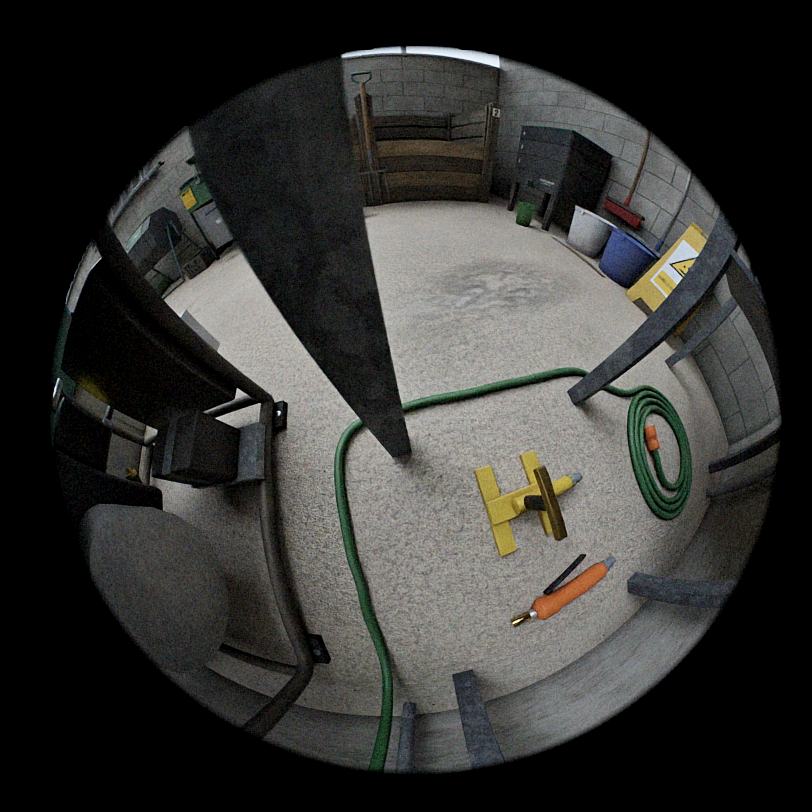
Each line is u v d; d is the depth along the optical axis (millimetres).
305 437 341
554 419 344
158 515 96
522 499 255
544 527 260
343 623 209
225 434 241
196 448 179
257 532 267
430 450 328
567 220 901
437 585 240
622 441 316
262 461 274
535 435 332
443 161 784
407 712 98
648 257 396
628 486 275
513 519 276
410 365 399
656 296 432
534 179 654
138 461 294
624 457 301
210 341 228
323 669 157
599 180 420
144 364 120
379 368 98
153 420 206
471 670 160
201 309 610
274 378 400
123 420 250
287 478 310
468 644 190
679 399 353
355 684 146
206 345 184
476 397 366
